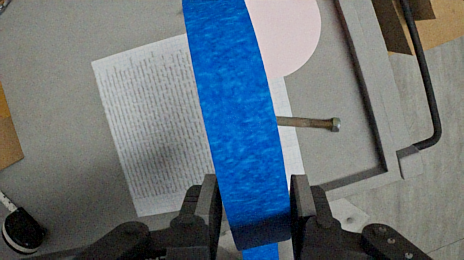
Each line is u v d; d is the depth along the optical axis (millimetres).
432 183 1240
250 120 136
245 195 143
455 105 1171
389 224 1292
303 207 144
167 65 408
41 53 423
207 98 136
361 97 391
